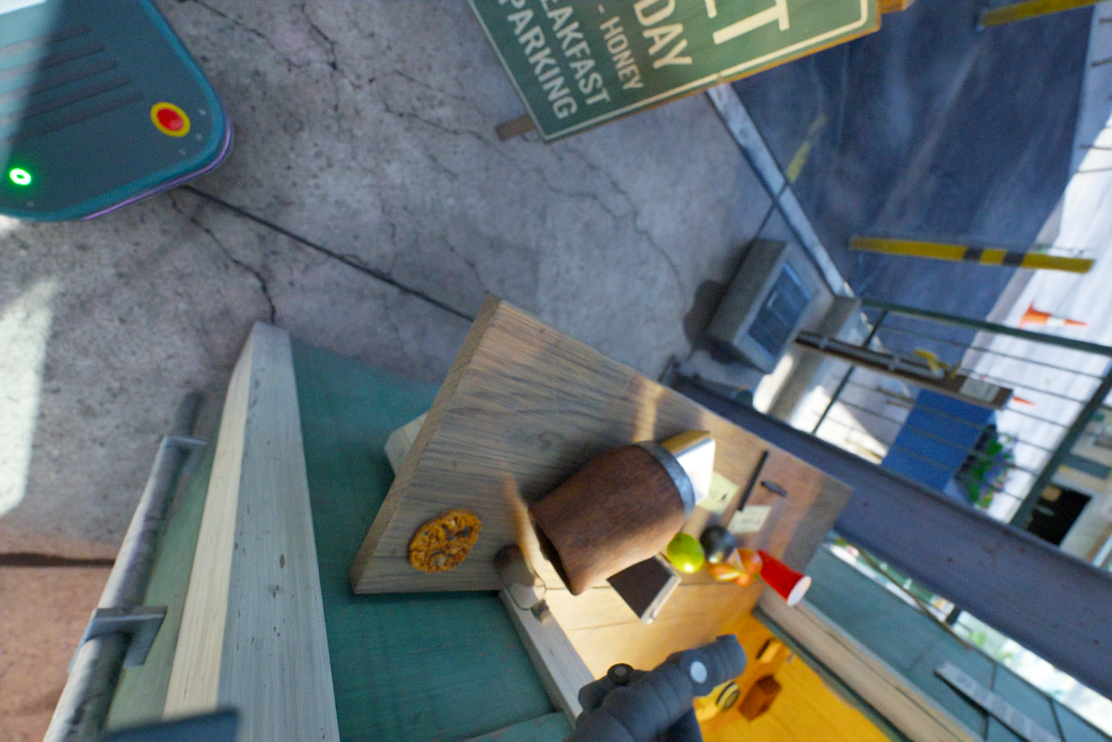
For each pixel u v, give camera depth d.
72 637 1.089
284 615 0.358
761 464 0.819
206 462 0.918
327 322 1.145
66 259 0.844
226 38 0.852
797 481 0.981
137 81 0.655
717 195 1.785
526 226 1.360
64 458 0.953
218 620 0.343
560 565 0.490
